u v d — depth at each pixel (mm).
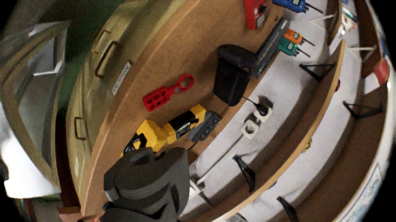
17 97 153
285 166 261
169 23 172
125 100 189
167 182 108
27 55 73
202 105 386
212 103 427
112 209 64
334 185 184
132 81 182
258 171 434
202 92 338
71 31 481
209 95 376
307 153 360
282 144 415
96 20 574
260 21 258
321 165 307
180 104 304
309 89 403
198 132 429
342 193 116
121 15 399
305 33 428
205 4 167
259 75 444
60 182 369
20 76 252
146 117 249
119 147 243
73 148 398
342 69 300
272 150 444
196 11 168
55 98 320
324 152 314
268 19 330
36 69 288
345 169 172
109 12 602
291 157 259
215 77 331
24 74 285
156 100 224
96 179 242
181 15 164
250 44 353
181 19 164
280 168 267
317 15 375
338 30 234
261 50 409
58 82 388
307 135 248
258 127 455
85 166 286
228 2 190
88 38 613
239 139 501
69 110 586
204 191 540
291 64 462
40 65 303
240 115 545
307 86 410
